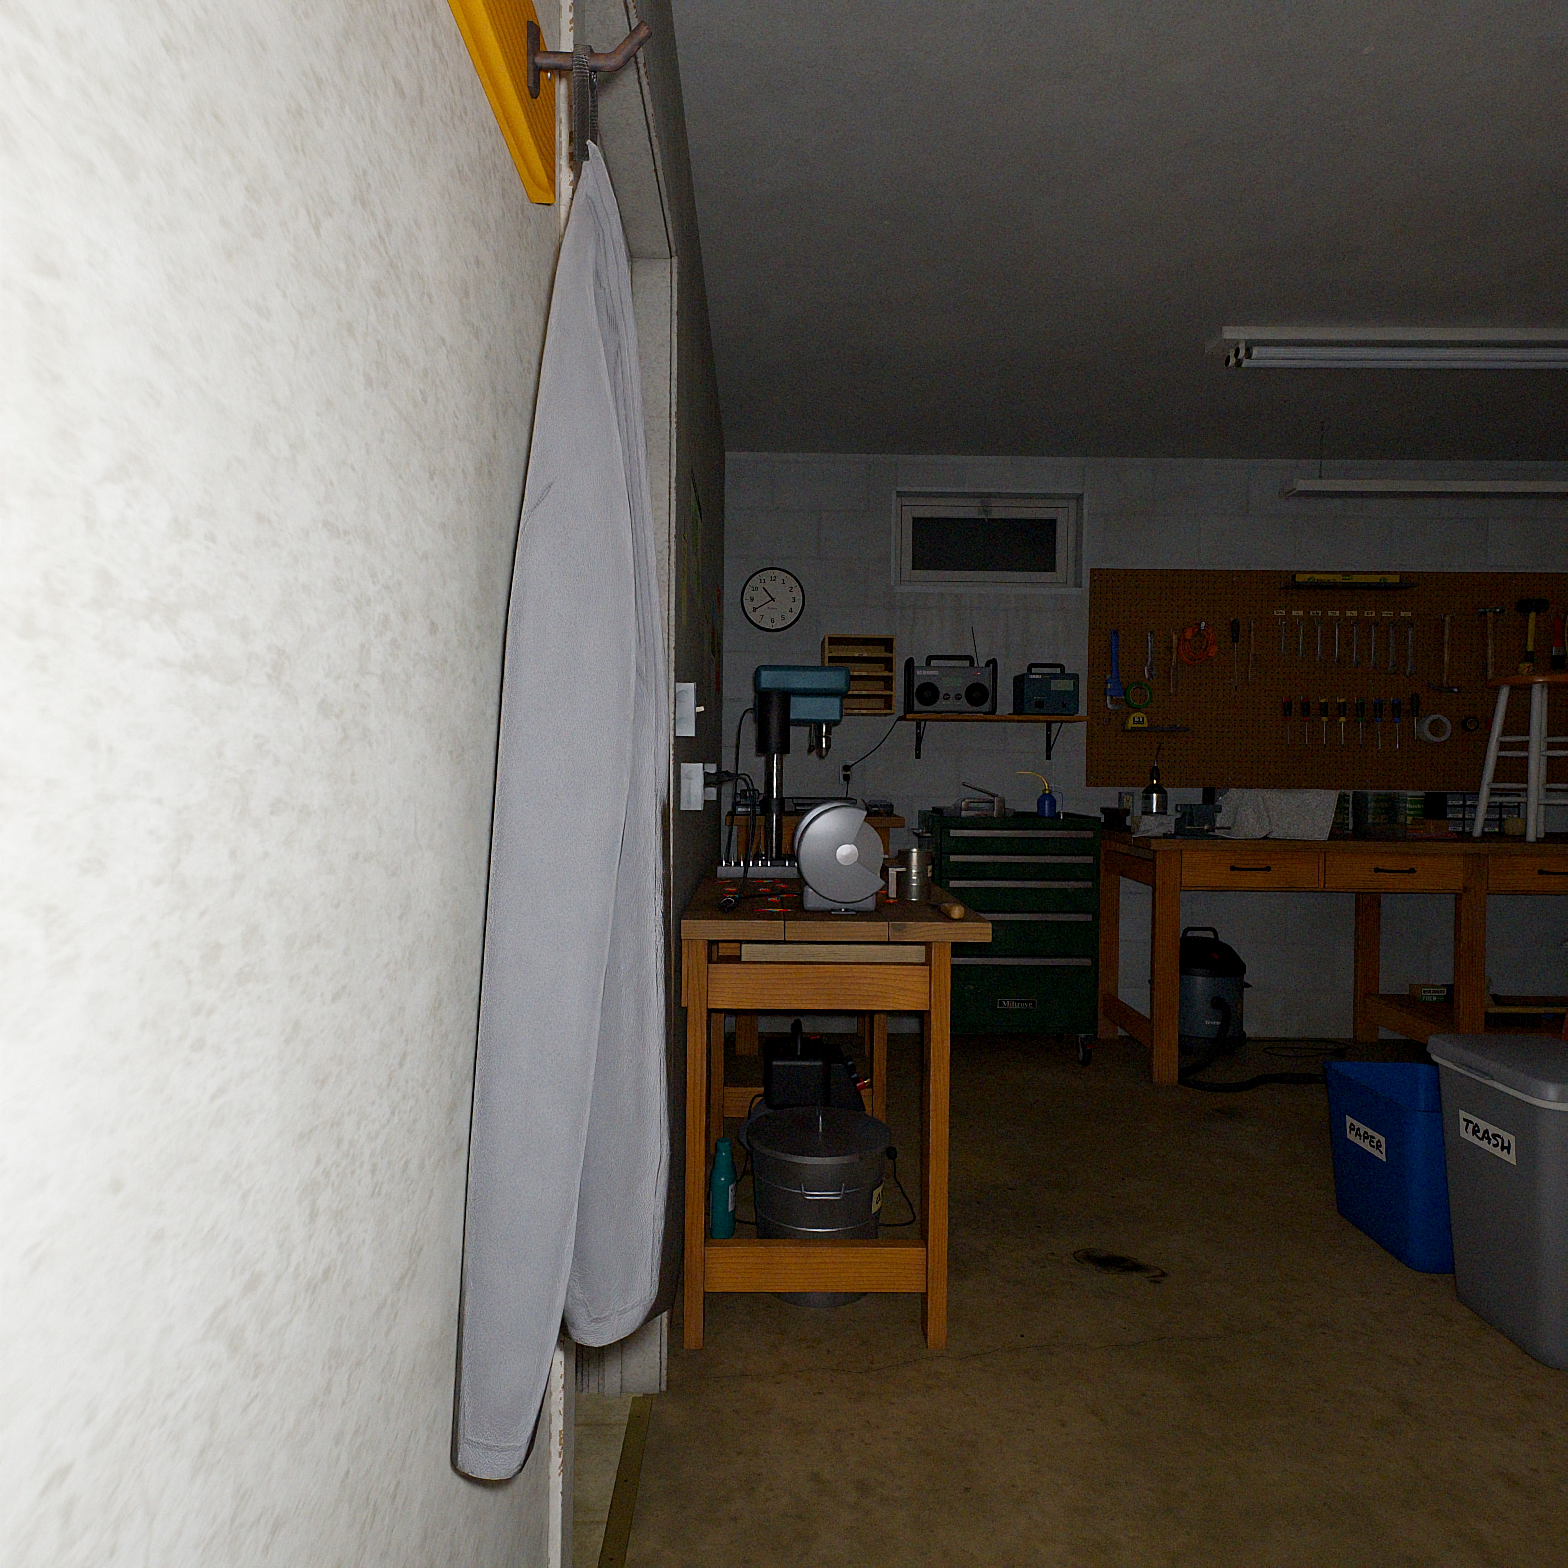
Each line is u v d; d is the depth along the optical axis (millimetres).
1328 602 4428
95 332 271
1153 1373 1988
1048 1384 1946
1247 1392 1936
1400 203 2451
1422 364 3201
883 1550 1536
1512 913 4490
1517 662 4448
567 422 610
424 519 528
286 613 378
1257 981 4475
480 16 574
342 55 427
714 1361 2003
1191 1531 1587
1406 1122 2401
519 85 648
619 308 669
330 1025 420
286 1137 384
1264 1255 2475
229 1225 344
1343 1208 2685
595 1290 628
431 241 538
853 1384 1935
